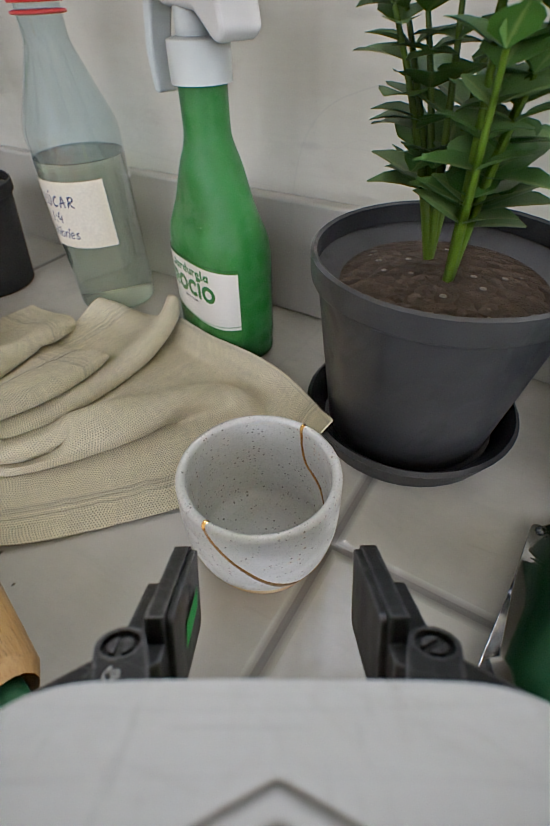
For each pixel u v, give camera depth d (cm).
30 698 7.3
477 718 6.8
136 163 38.5
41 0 25.8
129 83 34.1
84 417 25.8
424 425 21.4
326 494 20.4
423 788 5.7
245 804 5.7
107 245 34.4
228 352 31.4
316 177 31.0
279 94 28.9
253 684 7.4
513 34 12.2
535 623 17.1
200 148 24.8
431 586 20.6
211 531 16.4
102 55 33.8
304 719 6.7
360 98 26.7
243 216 26.4
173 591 12.2
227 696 7.2
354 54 25.5
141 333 35.2
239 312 29.5
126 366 31.0
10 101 41.7
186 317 33.8
